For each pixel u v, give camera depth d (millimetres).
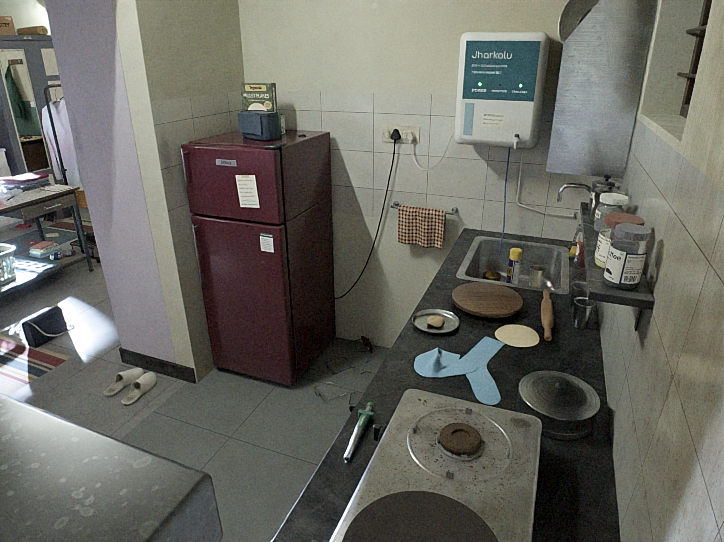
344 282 2934
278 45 2508
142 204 2305
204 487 103
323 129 2599
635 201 1303
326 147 2537
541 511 939
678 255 827
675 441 688
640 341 1006
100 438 114
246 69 2628
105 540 89
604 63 1447
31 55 4929
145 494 99
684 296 760
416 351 1467
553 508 945
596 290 981
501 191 2378
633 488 862
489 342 1505
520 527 806
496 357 1435
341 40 2378
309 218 2478
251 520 1868
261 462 2146
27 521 92
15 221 5156
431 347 1487
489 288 1781
